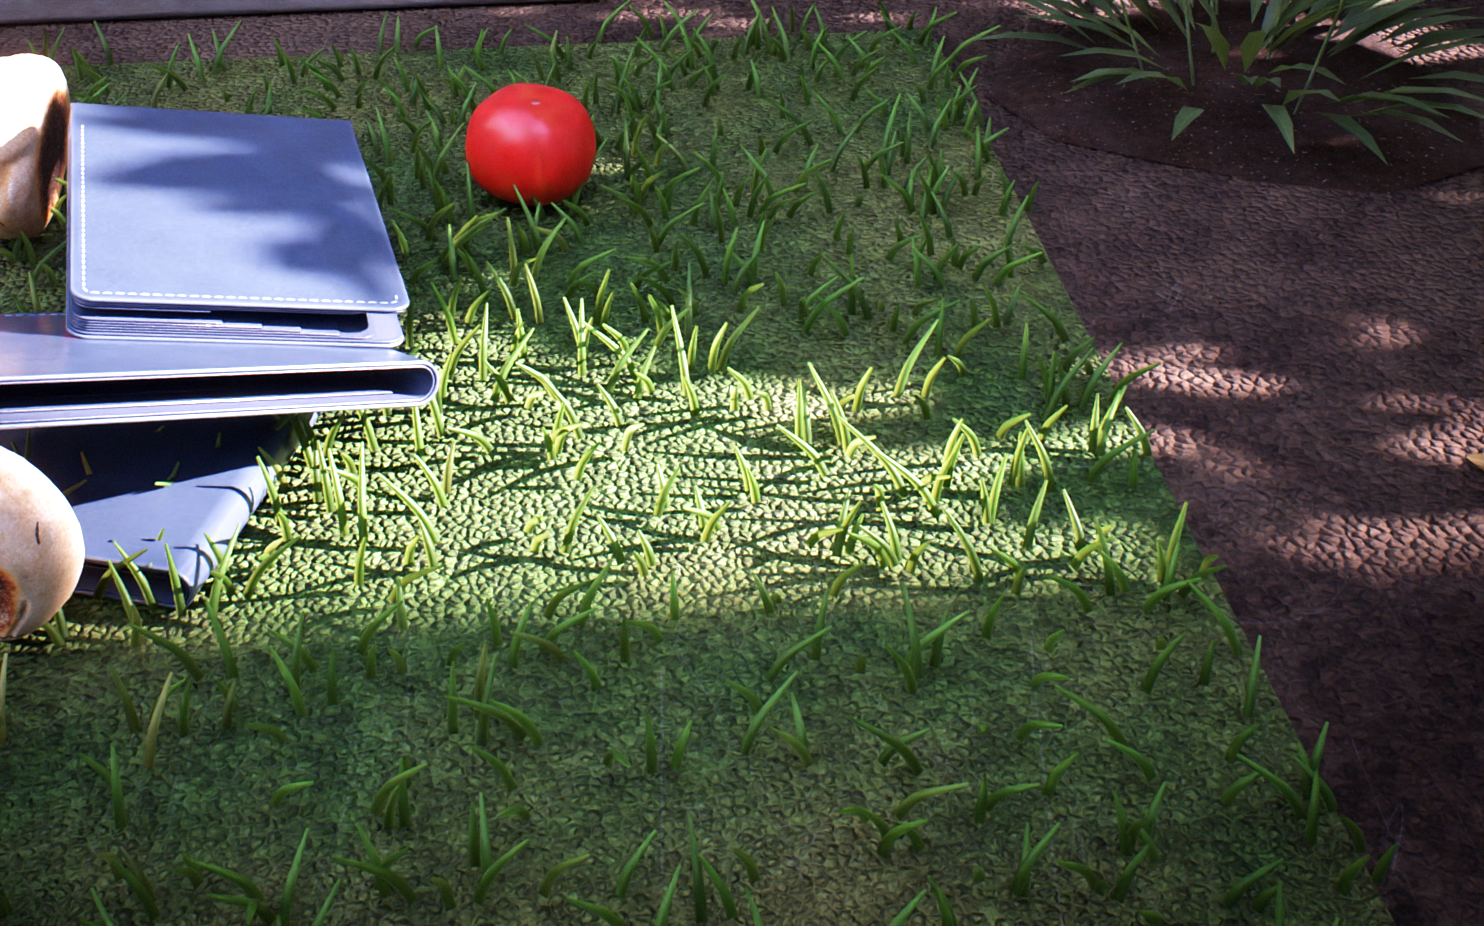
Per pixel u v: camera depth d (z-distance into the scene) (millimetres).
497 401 782
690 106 1045
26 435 740
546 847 571
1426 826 571
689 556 694
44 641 659
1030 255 846
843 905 549
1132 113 1007
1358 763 595
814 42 1123
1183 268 875
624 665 642
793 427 766
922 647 629
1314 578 675
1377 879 549
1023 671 635
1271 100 1010
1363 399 776
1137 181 954
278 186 822
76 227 754
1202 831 571
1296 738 605
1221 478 730
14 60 898
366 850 550
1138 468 736
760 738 610
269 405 688
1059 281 866
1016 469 721
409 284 876
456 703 608
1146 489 724
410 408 784
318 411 697
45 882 563
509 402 781
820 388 756
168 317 718
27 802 591
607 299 860
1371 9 1151
